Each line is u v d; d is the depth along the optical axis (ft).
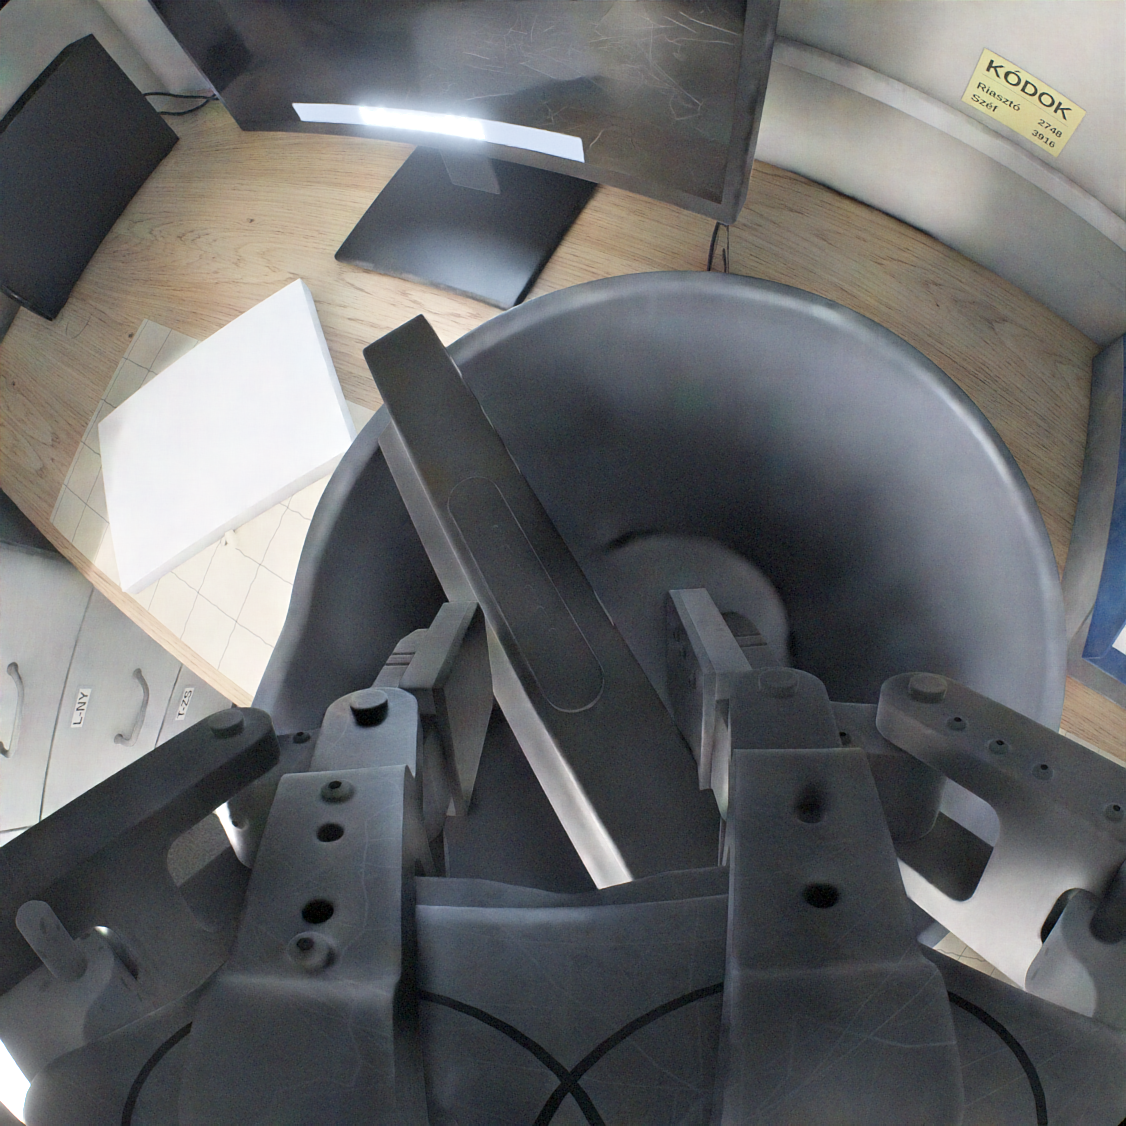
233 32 1.053
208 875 0.215
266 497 1.659
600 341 0.837
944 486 0.791
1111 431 1.355
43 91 1.204
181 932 0.166
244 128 1.589
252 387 1.724
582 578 0.337
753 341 0.822
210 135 2.138
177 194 2.078
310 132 1.543
